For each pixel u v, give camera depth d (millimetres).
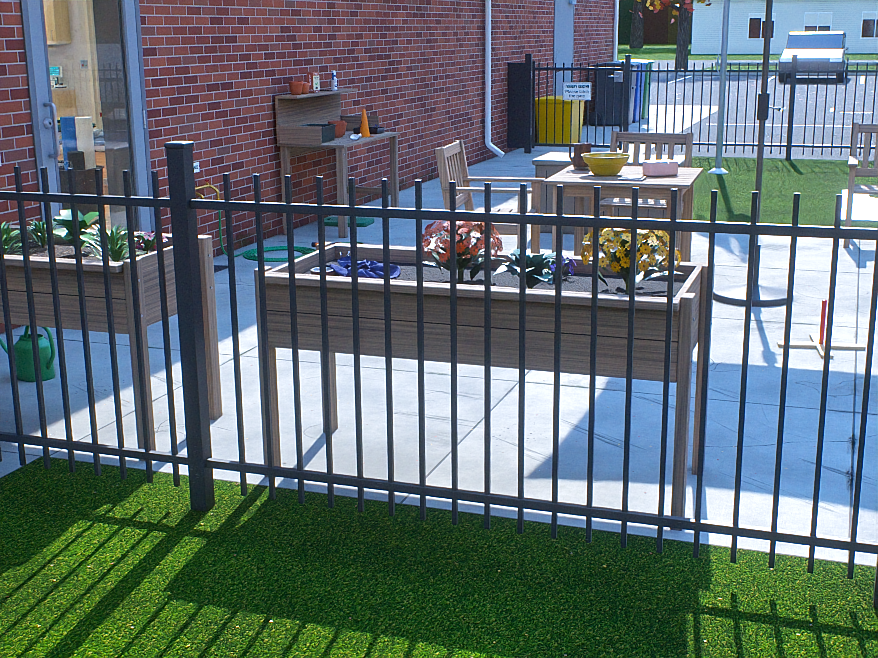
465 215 3563
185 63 8220
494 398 5371
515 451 4696
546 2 17309
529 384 5576
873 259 8443
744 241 9204
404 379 5678
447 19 13282
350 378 5704
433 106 13065
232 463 4079
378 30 11427
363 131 10000
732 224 3299
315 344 4243
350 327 4177
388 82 11770
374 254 4711
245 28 8976
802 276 7900
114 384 4174
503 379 5660
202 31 8398
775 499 3456
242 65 8976
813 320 6722
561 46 18327
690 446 4729
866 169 9174
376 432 4936
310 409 5245
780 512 4079
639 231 3961
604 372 3895
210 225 8709
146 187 7865
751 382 5568
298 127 9441
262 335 3916
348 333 4186
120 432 4217
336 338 4207
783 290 7269
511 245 9146
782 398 3376
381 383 5618
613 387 5515
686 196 7835
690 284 3974
